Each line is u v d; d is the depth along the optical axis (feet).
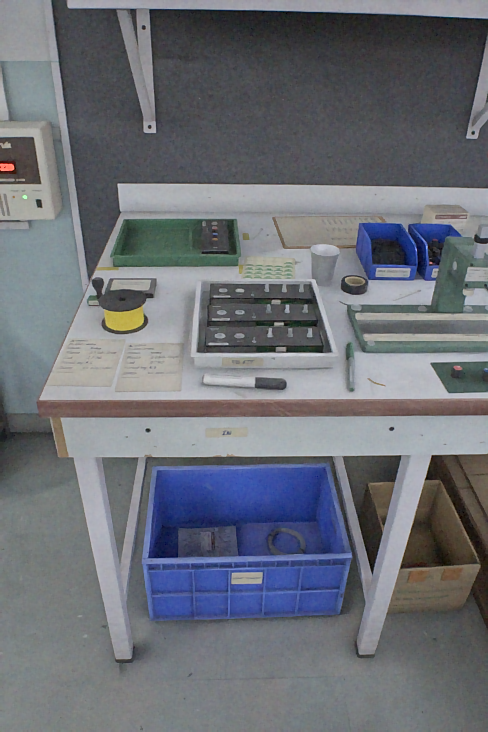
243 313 3.514
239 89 4.810
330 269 4.022
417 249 4.333
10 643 4.624
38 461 6.419
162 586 4.586
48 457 6.477
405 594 4.772
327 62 4.710
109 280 4.007
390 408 3.013
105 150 5.056
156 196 5.287
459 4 3.450
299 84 4.800
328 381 3.116
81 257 5.597
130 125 4.945
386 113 4.949
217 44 4.612
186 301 3.864
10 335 6.087
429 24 4.566
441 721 4.174
